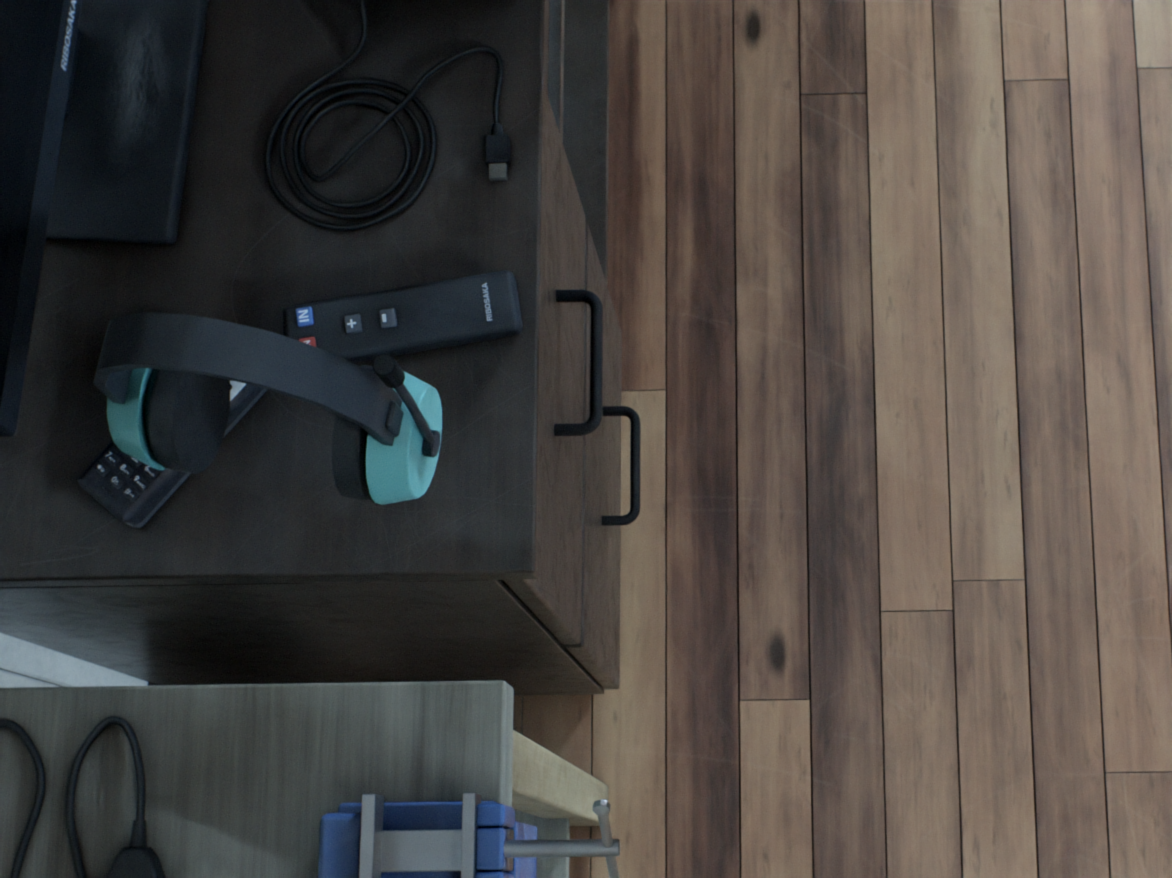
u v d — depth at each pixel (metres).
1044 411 1.817
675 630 1.777
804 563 1.789
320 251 1.101
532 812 1.455
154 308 1.095
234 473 1.072
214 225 1.106
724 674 1.767
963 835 1.728
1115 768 1.739
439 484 1.068
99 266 1.102
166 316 0.803
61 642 1.312
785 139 1.886
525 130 1.115
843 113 1.891
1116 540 1.787
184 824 0.968
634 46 1.913
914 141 1.883
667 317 1.847
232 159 1.115
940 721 1.752
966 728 1.750
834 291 1.849
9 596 1.115
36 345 1.092
